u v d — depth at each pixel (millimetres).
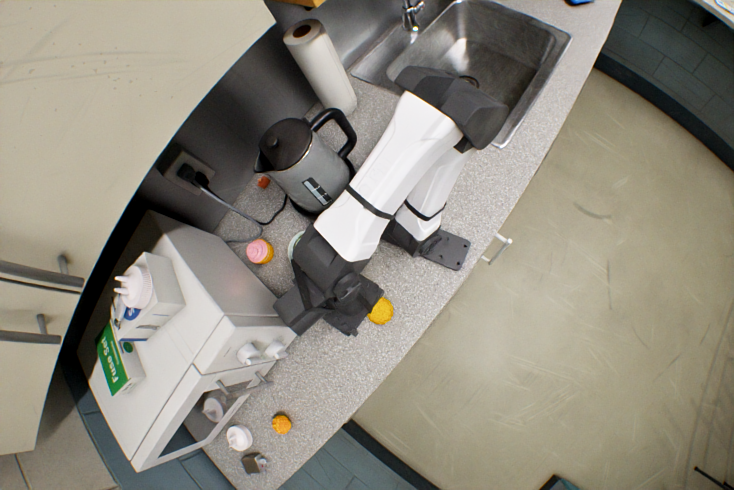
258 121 722
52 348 267
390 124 294
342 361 638
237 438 621
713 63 782
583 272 1305
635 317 1160
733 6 453
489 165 659
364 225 313
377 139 753
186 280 474
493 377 1310
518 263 1415
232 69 571
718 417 796
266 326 518
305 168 561
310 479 839
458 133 288
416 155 283
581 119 1485
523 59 871
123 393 442
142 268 414
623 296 1208
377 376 610
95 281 563
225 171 735
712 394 860
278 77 681
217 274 555
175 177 575
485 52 932
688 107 1124
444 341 1421
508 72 889
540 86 667
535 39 765
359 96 804
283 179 575
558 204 1423
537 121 652
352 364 630
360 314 483
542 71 677
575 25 686
